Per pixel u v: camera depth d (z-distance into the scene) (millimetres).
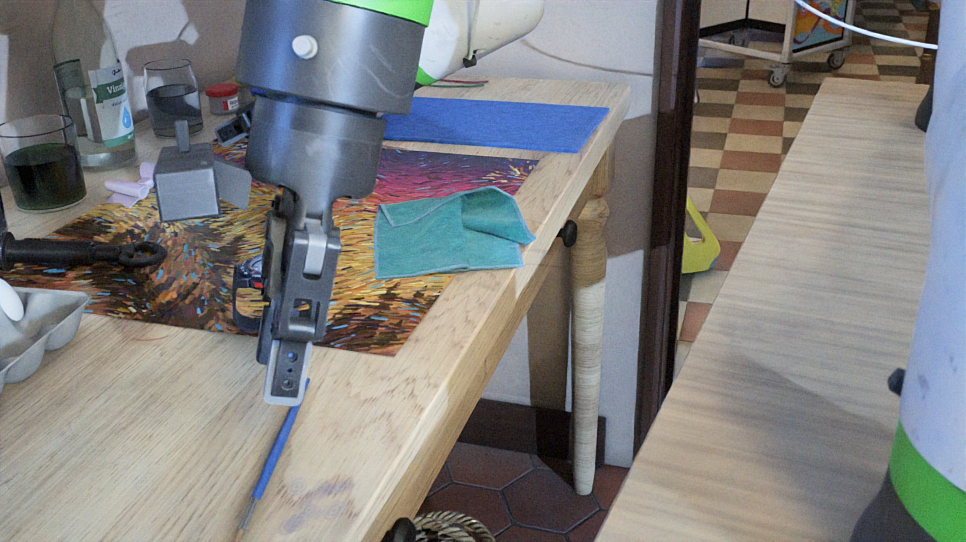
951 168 372
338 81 486
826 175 933
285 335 495
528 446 1807
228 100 1321
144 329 773
